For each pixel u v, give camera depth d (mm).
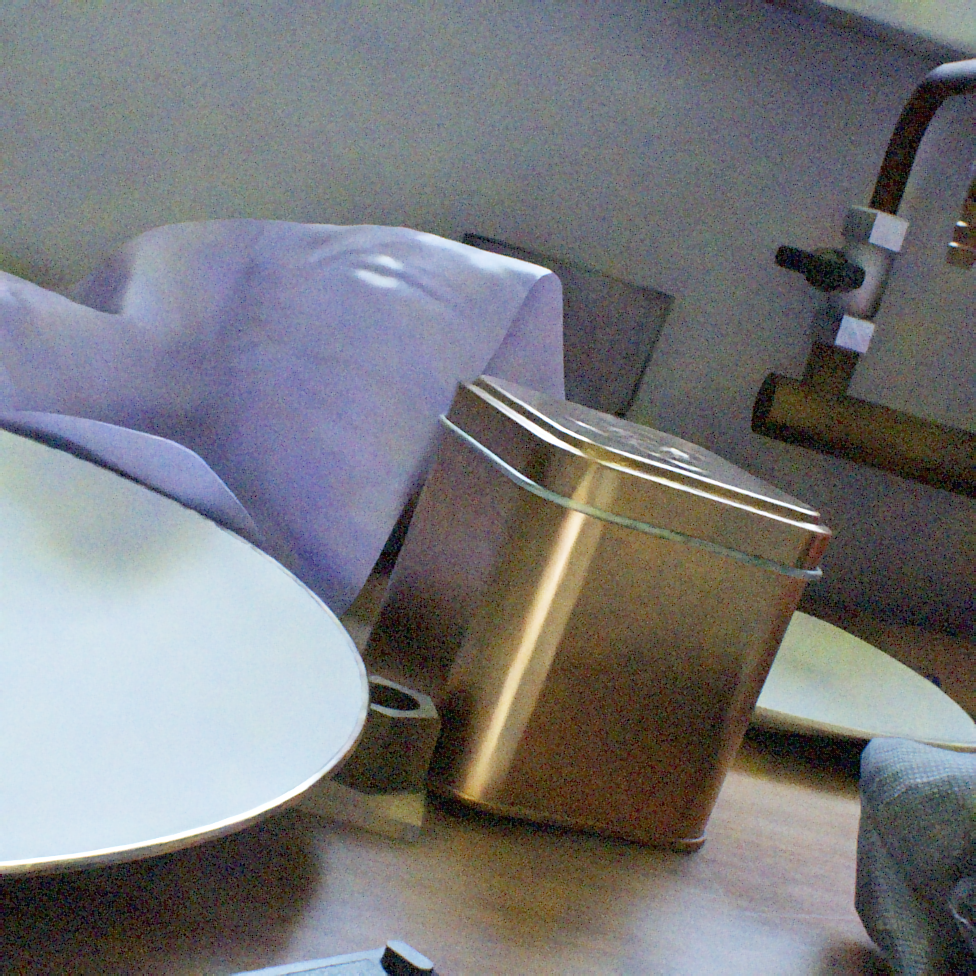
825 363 668
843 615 757
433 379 482
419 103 725
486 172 733
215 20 710
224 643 368
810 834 425
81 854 234
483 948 301
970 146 752
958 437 679
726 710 377
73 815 270
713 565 364
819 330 668
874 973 344
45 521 416
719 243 749
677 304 752
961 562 788
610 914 334
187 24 709
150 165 719
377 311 496
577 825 369
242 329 538
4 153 712
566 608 354
